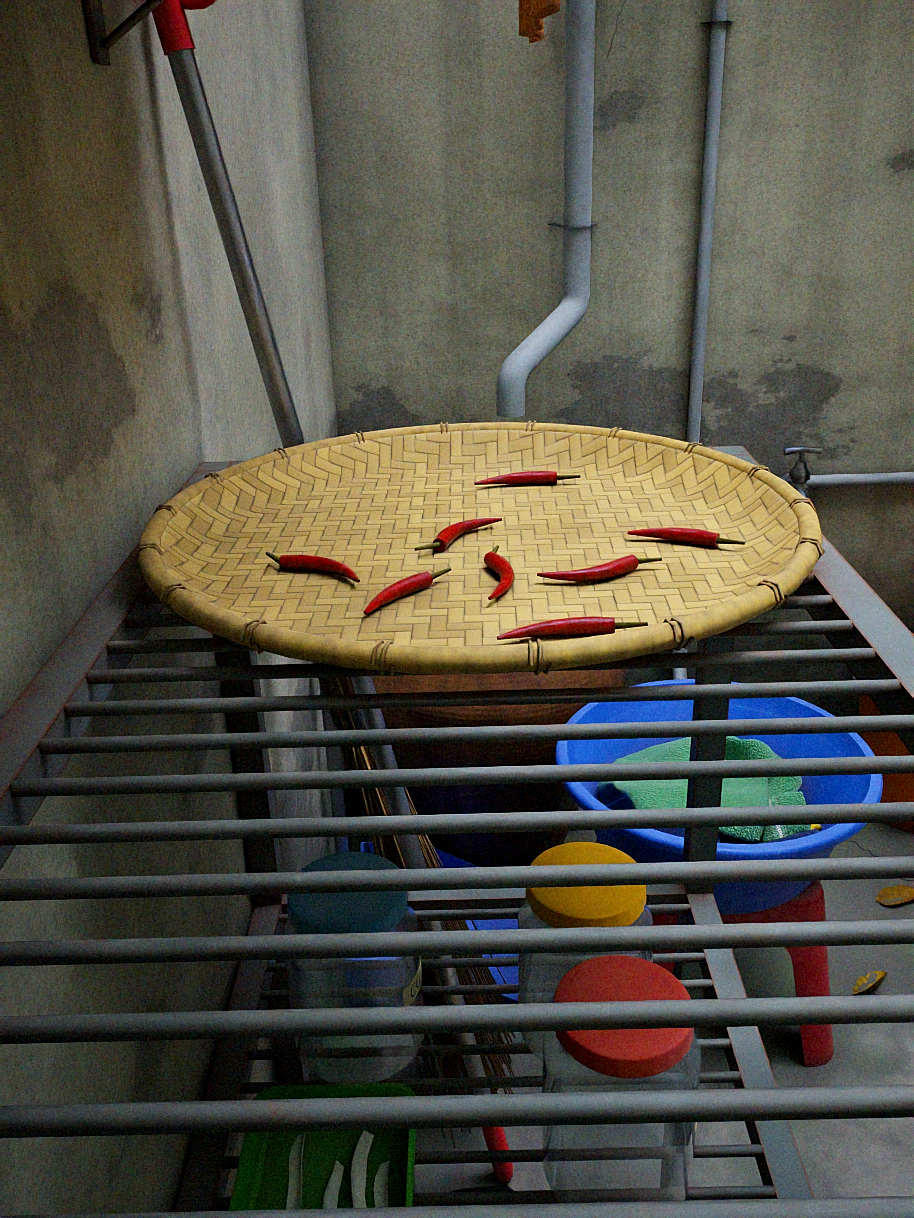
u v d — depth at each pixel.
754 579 0.584
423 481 0.783
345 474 0.794
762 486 0.689
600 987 0.704
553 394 1.795
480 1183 1.248
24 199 0.540
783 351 1.765
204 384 0.900
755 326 1.748
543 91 1.603
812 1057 1.382
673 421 1.814
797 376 1.783
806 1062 1.384
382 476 0.797
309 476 0.781
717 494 0.717
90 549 0.619
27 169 0.545
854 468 1.850
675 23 1.566
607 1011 0.315
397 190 1.661
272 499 0.747
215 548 0.664
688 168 1.648
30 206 0.547
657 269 1.711
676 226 1.683
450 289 1.723
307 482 0.776
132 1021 0.317
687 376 1.782
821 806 0.405
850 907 1.665
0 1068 0.485
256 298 0.827
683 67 1.590
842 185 1.658
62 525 0.578
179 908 0.781
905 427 1.819
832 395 1.796
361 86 1.600
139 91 0.740
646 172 1.650
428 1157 0.766
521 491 0.755
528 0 1.040
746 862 0.375
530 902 0.800
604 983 0.708
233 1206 0.702
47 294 0.566
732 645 0.909
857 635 0.547
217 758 0.908
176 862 0.777
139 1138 0.676
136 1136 0.671
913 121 1.621
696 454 0.755
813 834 1.196
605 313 1.739
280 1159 0.764
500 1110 0.285
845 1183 1.234
